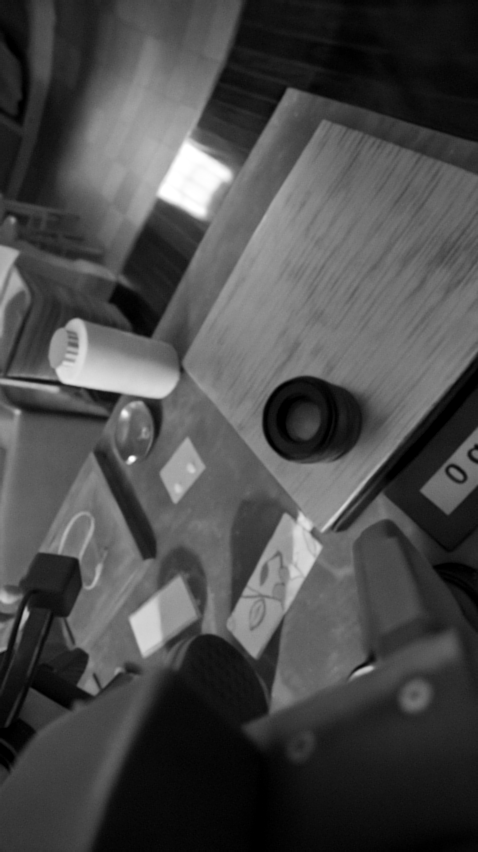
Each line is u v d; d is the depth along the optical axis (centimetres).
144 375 50.8
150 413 56.9
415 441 32.6
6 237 208.7
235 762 5.3
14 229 202.9
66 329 46.1
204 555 50.2
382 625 7.6
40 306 166.4
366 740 5.1
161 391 54.0
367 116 40.7
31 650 20.5
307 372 38.5
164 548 55.1
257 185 49.8
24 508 105.1
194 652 12.4
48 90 312.4
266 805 5.3
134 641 57.7
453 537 31.2
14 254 183.3
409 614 7.4
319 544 40.1
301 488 37.8
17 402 110.4
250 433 42.3
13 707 19.6
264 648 43.3
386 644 7.0
